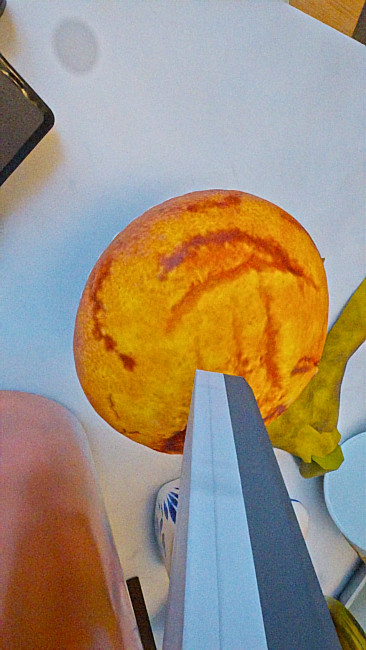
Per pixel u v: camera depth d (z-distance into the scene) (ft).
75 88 0.330
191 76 0.361
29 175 0.347
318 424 0.631
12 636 0.206
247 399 0.187
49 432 0.388
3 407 0.392
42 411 0.414
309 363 0.305
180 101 0.367
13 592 0.227
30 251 0.377
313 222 0.493
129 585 0.690
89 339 0.262
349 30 1.339
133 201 0.393
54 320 0.420
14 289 0.388
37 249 0.379
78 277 0.408
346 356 0.614
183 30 0.341
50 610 0.227
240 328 0.254
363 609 1.112
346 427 0.752
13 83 0.277
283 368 0.284
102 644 0.231
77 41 0.316
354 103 0.438
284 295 0.259
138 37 0.331
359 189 0.497
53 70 0.319
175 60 0.349
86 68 0.327
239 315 0.250
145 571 0.714
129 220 0.401
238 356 0.265
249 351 0.265
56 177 0.356
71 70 0.323
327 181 0.472
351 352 0.611
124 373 0.257
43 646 0.208
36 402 0.424
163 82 0.354
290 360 0.280
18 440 0.352
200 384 0.198
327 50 0.398
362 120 0.452
